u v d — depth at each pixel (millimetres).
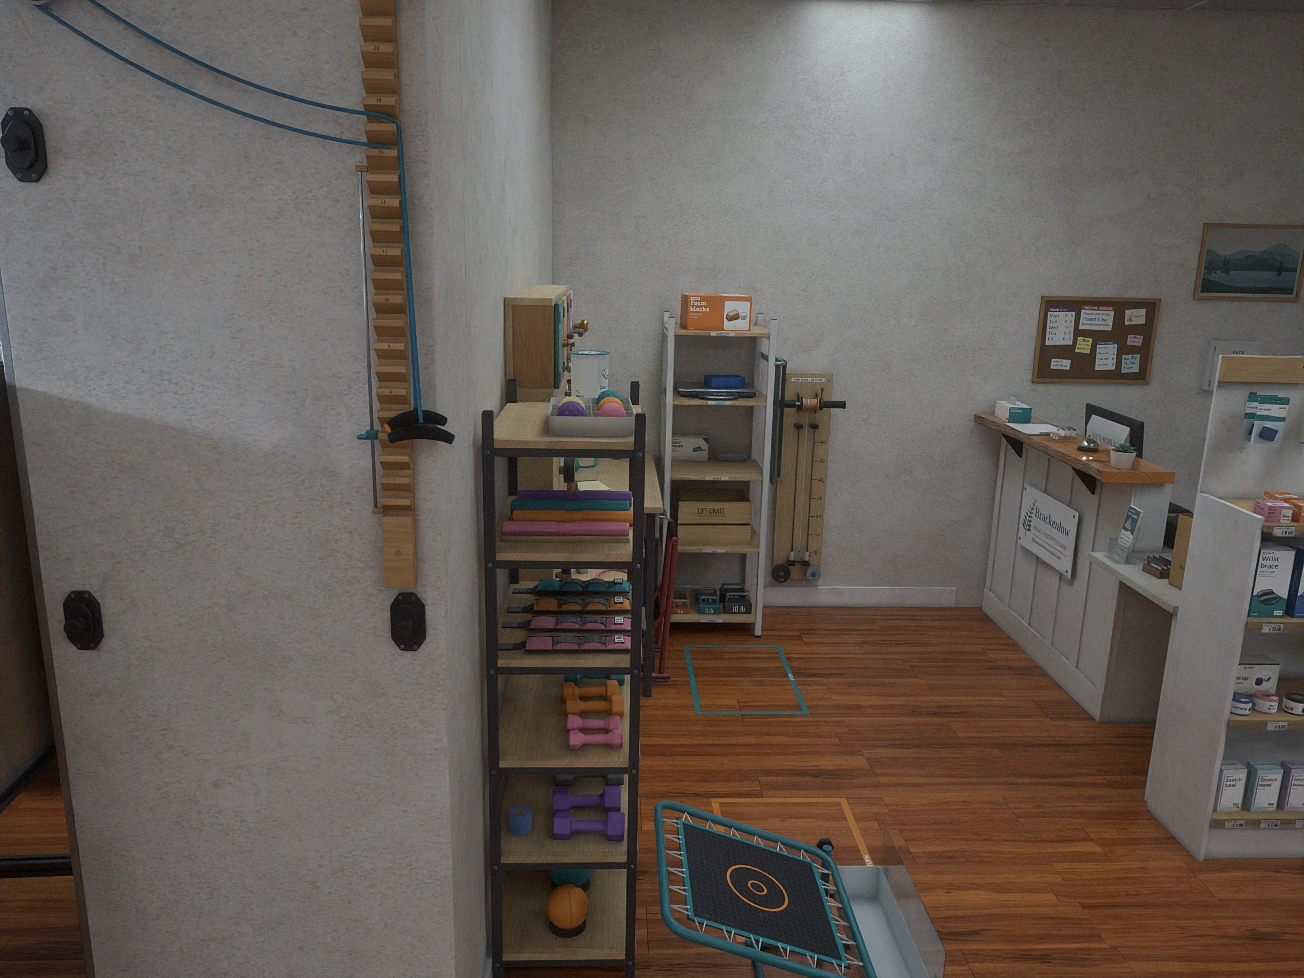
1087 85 4696
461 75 1880
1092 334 4980
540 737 2431
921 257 4855
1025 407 4761
